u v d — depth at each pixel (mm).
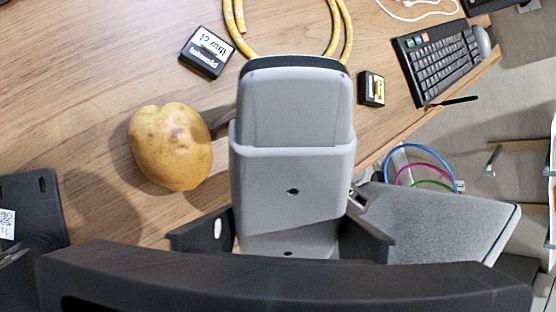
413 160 1396
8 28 186
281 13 338
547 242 685
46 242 198
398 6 461
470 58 577
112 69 245
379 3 428
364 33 409
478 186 1110
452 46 516
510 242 1043
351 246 104
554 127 604
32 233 193
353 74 393
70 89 225
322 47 367
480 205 435
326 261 68
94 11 232
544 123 741
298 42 349
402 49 432
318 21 366
